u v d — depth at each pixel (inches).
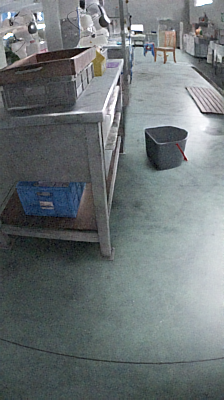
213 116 108.72
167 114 110.55
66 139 36.05
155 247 53.15
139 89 145.72
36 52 55.02
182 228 56.65
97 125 31.79
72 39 367.29
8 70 28.27
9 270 50.31
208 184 68.53
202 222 57.44
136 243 54.50
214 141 88.62
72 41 370.07
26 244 56.12
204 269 47.13
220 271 46.09
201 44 261.56
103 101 32.42
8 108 33.18
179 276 46.71
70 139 35.97
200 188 67.40
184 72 191.68
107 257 51.87
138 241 54.90
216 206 61.23
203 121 103.74
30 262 51.99
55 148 37.37
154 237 55.38
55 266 50.99
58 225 50.84
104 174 39.13
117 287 46.22
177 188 68.12
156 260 50.44
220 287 43.13
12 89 30.91
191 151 83.25
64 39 368.02
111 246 54.40
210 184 68.47
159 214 60.89
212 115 109.73
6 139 37.13
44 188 47.31
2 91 31.12
